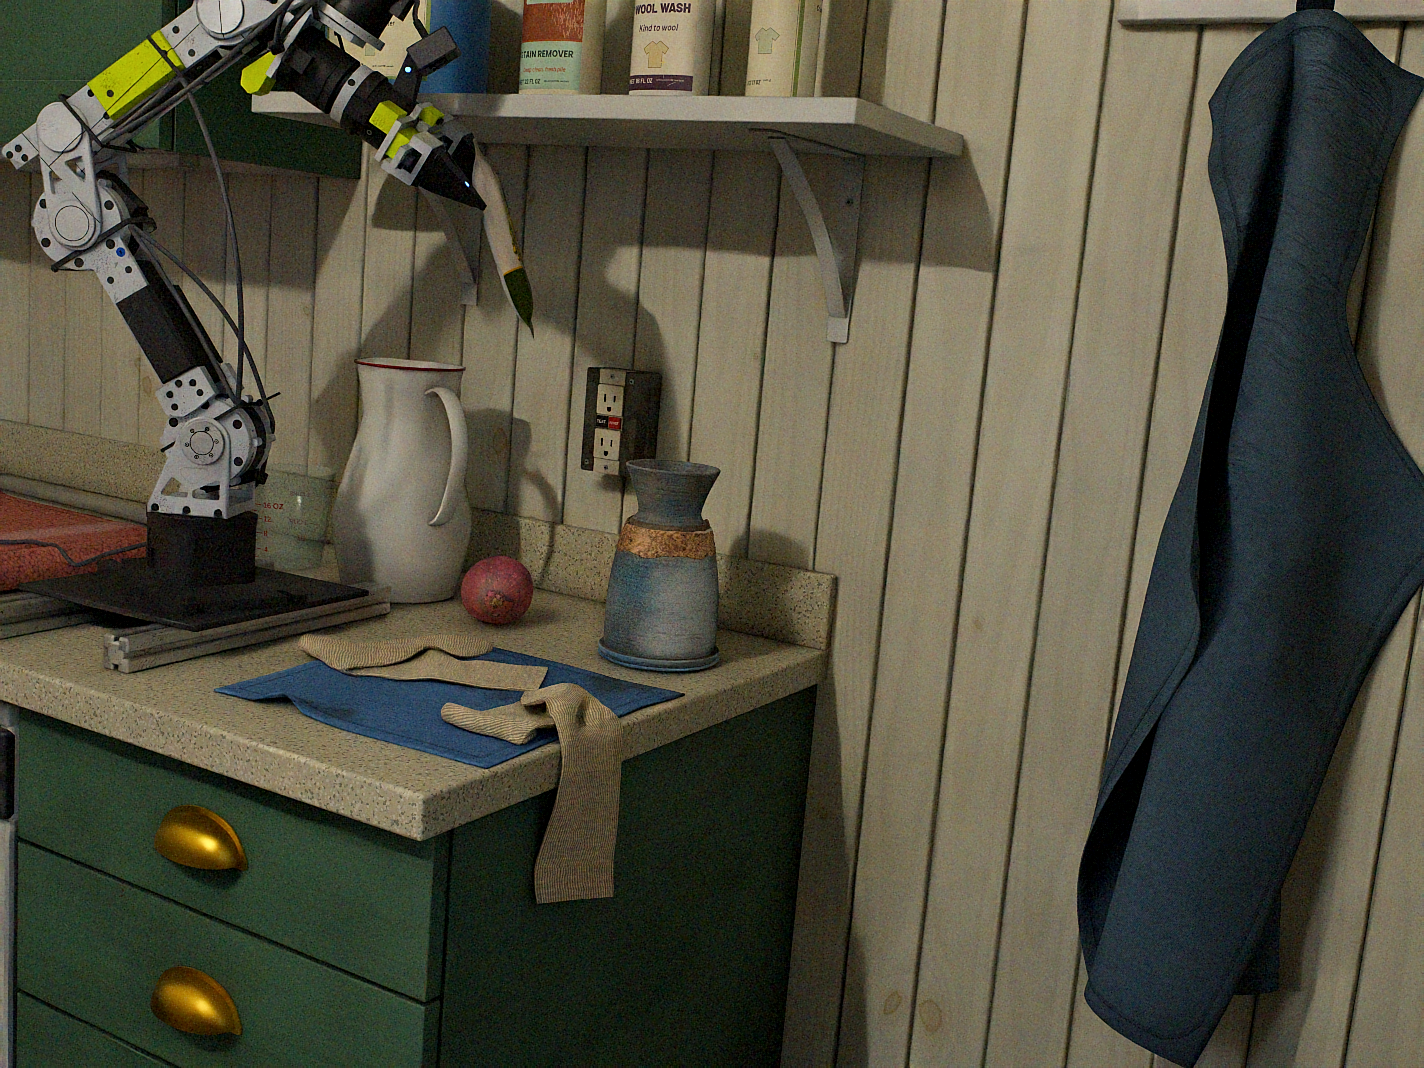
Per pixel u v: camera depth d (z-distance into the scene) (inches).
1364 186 48.62
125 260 54.17
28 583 55.42
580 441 67.76
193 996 47.56
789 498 62.54
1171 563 51.10
